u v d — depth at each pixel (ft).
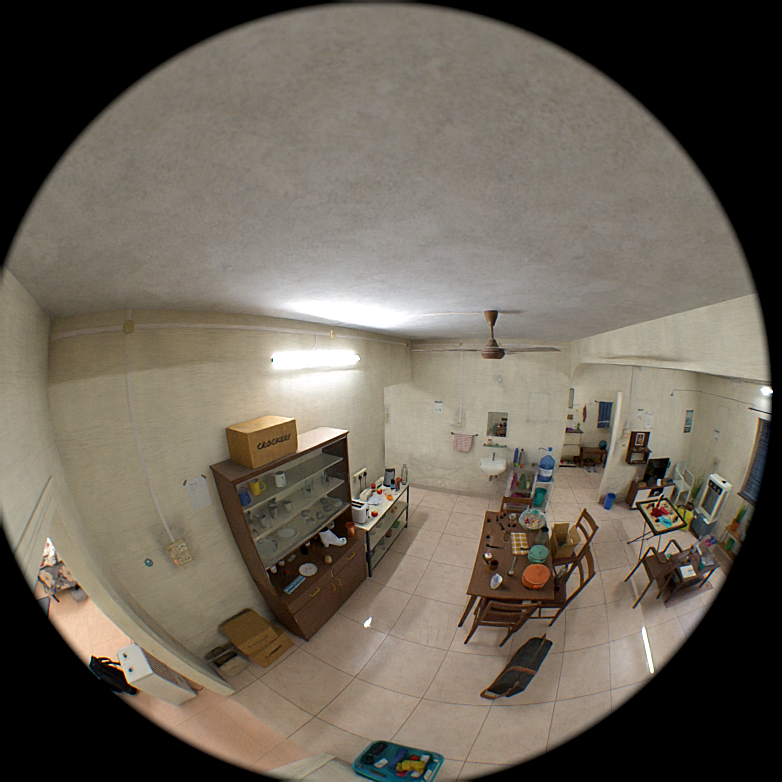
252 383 4.936
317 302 4.406
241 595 4.001
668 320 1.688
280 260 2.276
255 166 0.774
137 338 2.487
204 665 1.567
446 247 2.108
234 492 3.523
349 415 8.489
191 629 2.223
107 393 2.012
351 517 6.985
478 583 4.470
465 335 10.549
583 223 1.008
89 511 1.272
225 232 1.425
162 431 3.048
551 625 3.249
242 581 4.162
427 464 14.110
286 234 1.726
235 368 4.507
